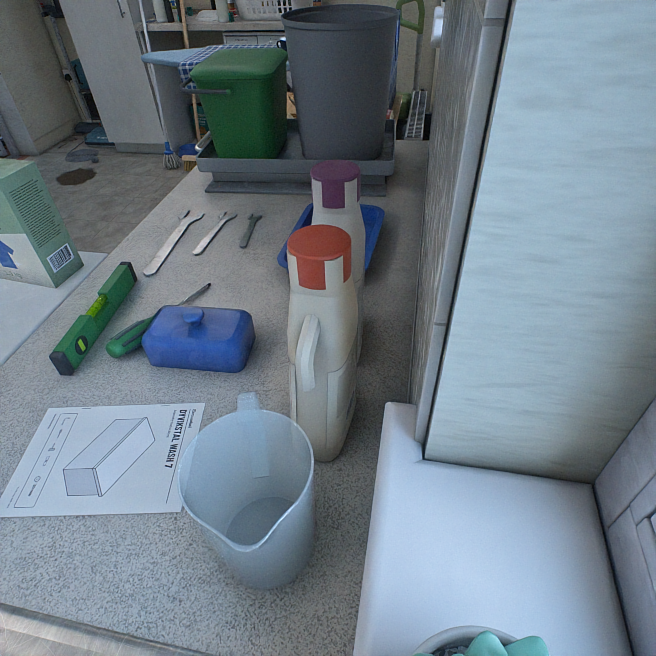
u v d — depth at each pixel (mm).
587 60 158
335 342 432
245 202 1007
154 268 821
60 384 626
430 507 309
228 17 2847
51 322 725
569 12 150
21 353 674
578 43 155
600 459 306
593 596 265
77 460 535
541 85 166
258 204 998
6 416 588
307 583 429
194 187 1072
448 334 264
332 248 391
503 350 257
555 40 156
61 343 629
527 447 312
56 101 3807
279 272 805
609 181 184
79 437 559
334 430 496
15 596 428
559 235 204
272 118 985
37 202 820
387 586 273
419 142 1233
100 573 441
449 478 324
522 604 264
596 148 176
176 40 3410
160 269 825
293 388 477
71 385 624
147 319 684
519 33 156
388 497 315
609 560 282
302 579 432
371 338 673
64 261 900
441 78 659
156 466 526
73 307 751
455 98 281
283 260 771
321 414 482
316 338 421
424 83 3390
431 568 280
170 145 3496
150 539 465
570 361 253
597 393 265
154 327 631
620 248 202
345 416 513
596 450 300
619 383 257
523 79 166
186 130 3700
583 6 148
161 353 623
